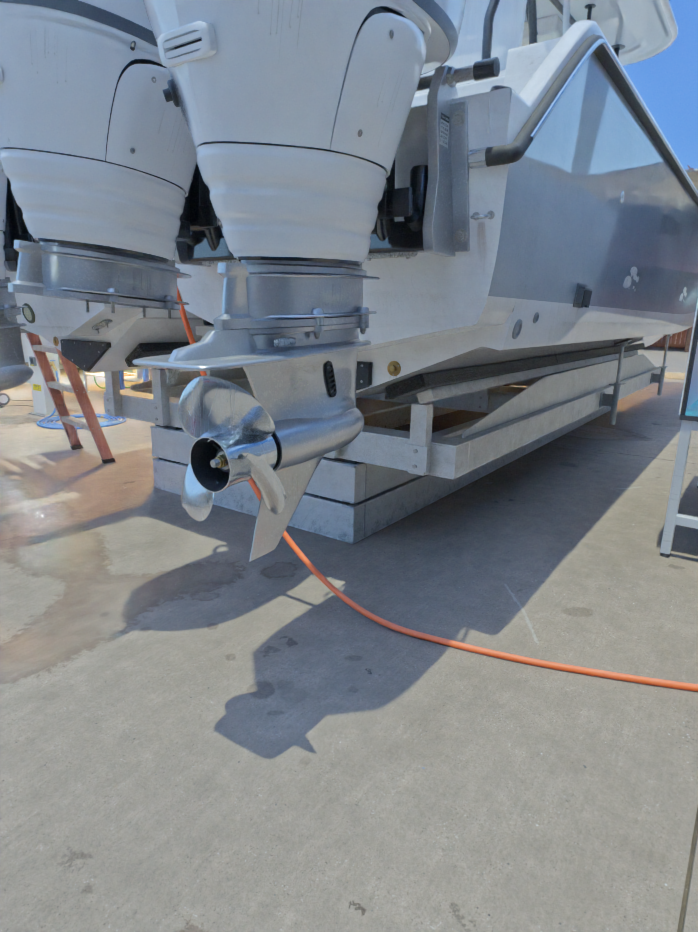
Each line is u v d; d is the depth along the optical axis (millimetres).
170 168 1731
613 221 2684
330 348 1466
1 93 1476
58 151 1548
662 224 3620
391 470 3196
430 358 2169
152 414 3658
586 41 1866
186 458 3629
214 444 1379
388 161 1388
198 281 2413
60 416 4729
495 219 1644
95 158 1583
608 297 2962
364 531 3062
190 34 1073
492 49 2416
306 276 1362
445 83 1544
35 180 1566
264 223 1255
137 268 1843
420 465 2618
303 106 1158
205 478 1365
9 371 2823
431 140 1570
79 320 3019
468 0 2450
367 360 2328
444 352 2132
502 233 1671
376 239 1765
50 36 1427
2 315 2751
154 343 3440
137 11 1501
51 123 1515
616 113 2343
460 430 3859
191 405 1333
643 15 5007
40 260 1653
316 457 1592
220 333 1260
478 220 1672
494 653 2018
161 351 3468
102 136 1565
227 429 1350
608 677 1914
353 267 1557
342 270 1490
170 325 3346
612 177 2505
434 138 1564
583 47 1838
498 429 2976
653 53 5673
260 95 1127
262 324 1335
